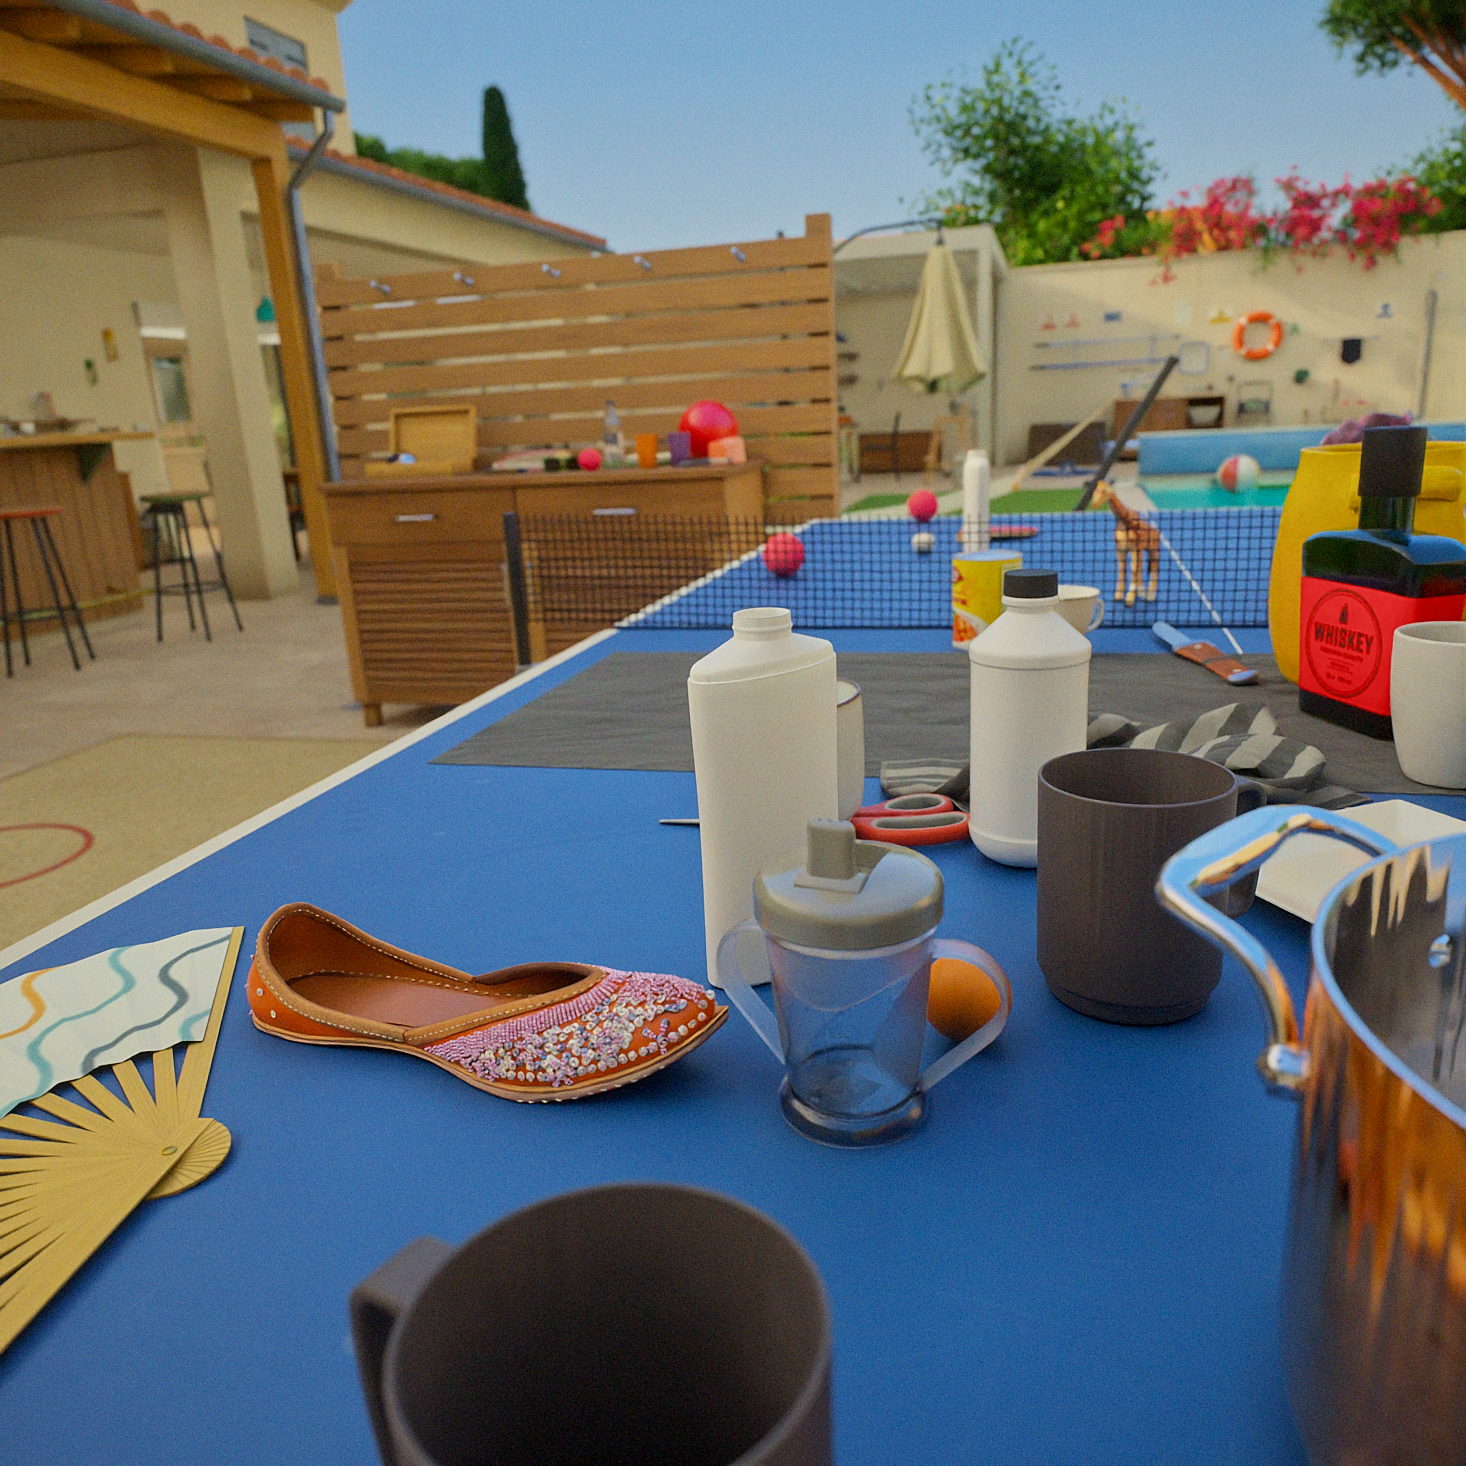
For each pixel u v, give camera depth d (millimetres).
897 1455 316
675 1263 268
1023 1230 398
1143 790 562
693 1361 273
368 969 600
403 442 4163
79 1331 376
